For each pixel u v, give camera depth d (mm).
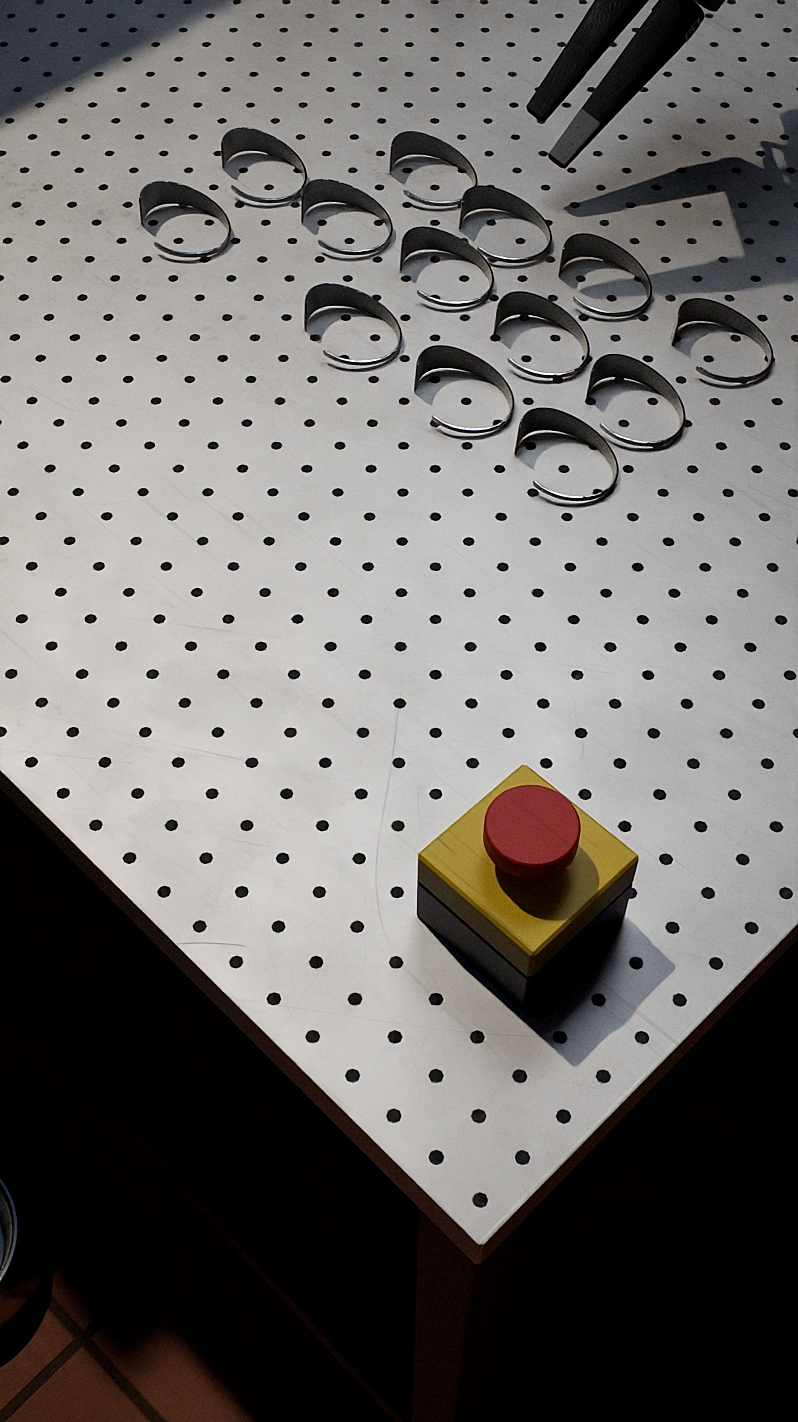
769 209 1014
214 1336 1353
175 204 1018
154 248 993
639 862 740
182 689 798
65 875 1610
